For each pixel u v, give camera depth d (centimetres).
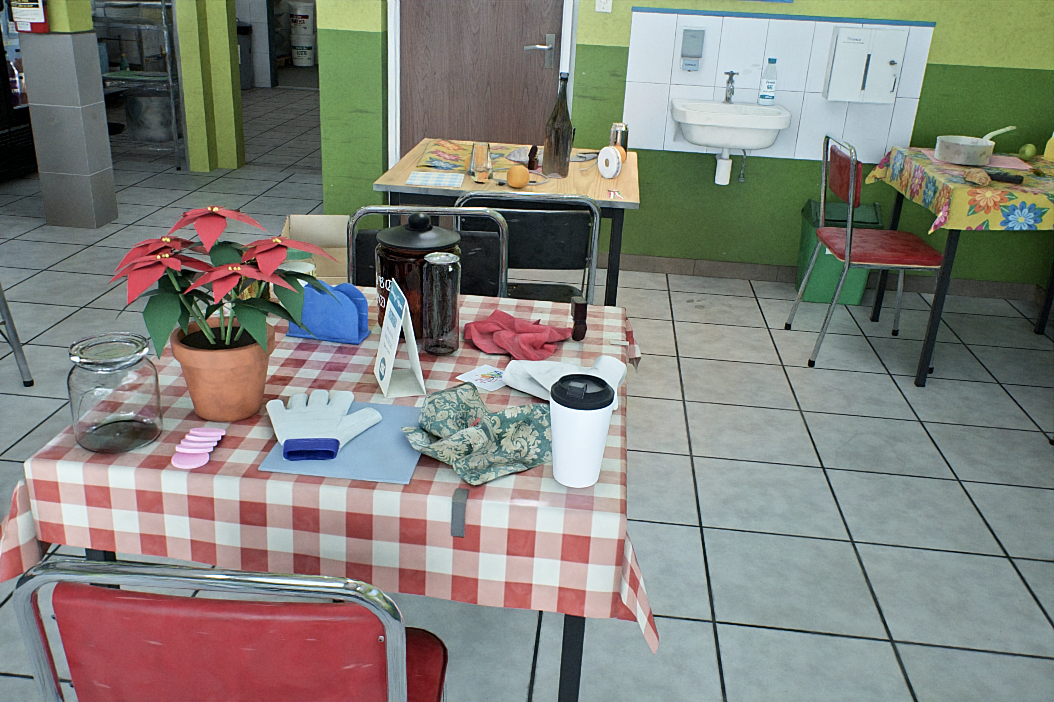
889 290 456.7
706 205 450.9
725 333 392.7
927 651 213.5
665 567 238.1
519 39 439.4
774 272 458.9
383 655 98.3
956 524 263.7
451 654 204.8
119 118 786.6
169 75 598.3
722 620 219.9
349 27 437.1
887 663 209.1
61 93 461.9
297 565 127.0
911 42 414.6
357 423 135.7
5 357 336.3
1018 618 226.3
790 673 204.5
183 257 128.9
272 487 123.7
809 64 422.1
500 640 209.7
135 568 91.7
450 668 200.8
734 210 450.4
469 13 437.4
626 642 211.1
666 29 422.7
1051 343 400.1
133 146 684.8
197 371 134.1
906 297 448.2
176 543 128.1
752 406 328.3
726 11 417.2
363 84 446.0
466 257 228.8
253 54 990.6
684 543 248.4
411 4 438.5
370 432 137.0
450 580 125.9
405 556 125.2
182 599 95.7
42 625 96.5
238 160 633.9
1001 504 275.1
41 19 438.2
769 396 336.7
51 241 464.9
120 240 472.0
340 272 327.6
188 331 140.7
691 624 218.0
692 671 203.5
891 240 365.9
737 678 202.3
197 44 590.2
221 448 131.5
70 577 91.6
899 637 217.5
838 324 409.3
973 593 234.6
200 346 136.5
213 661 97.7
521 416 134.9
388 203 479.5
